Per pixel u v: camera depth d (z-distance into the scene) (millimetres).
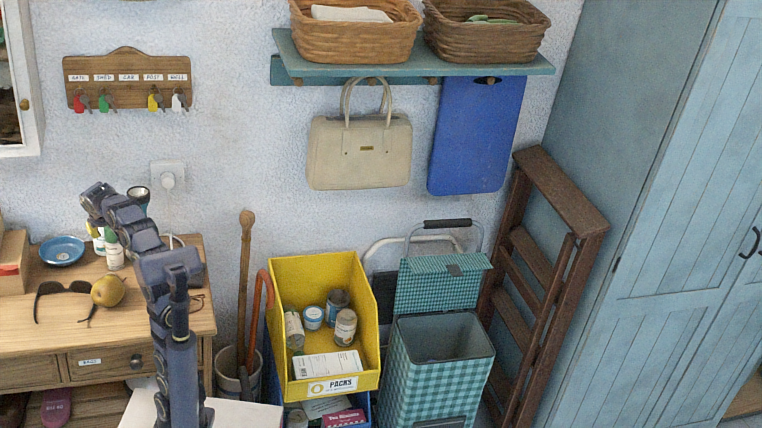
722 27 1568
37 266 1902
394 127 1975
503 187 2370
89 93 1753
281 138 2010
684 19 1652
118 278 1818
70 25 1664
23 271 1808
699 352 2362
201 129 1922
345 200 2209
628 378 2340
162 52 1767
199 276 1928
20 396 1926
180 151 1944
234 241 2179
